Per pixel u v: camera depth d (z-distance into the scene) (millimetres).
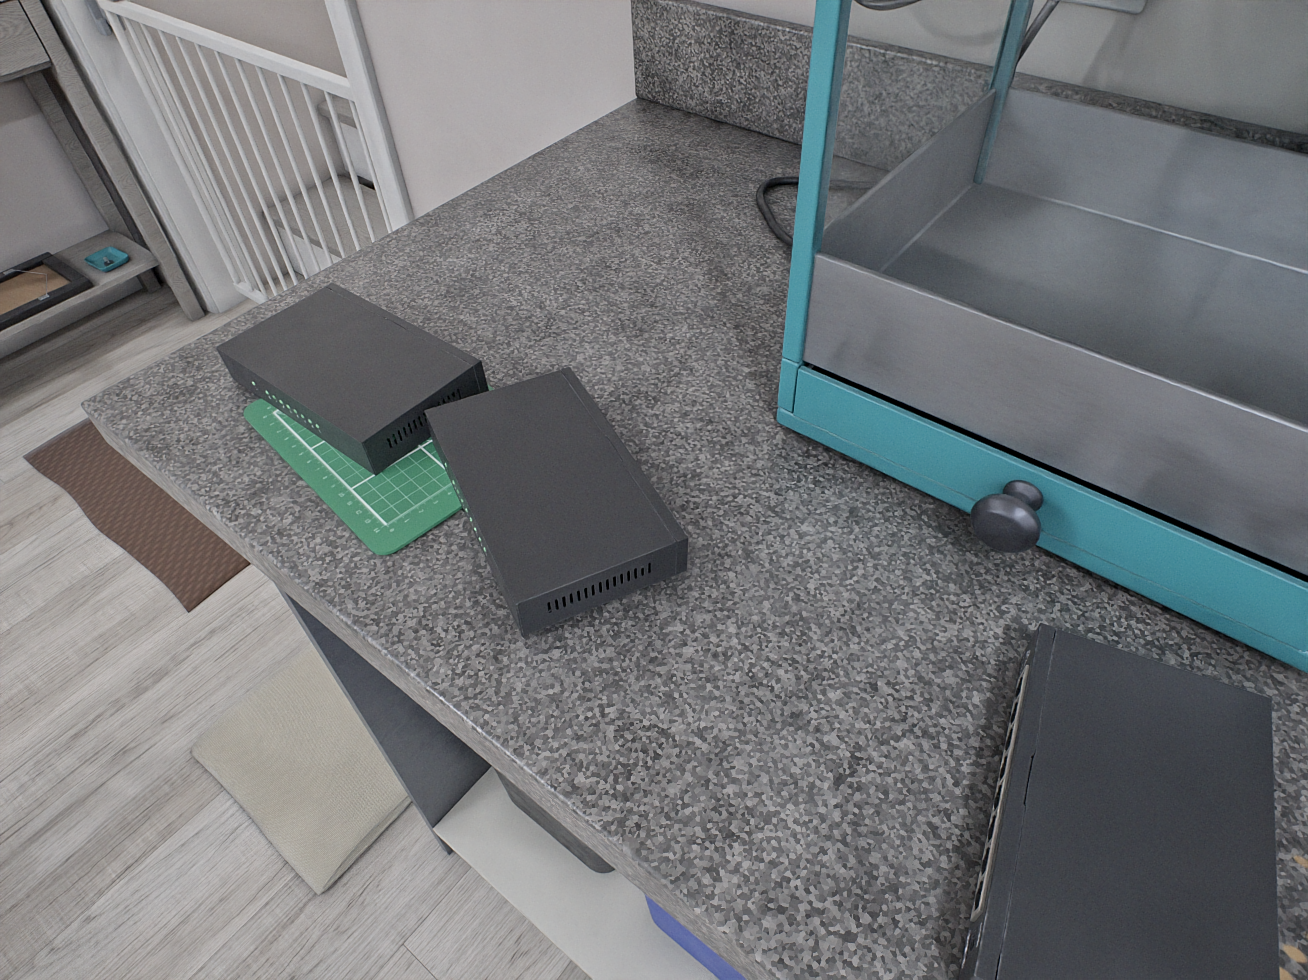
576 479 457
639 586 437
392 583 452
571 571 413
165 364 592
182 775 1339
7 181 1982
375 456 494
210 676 1462
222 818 1289
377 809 1265
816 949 323
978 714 388
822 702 395
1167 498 381
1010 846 318
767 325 599
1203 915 300
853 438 478
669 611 433
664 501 486
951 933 326
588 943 1053
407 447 512
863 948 323
